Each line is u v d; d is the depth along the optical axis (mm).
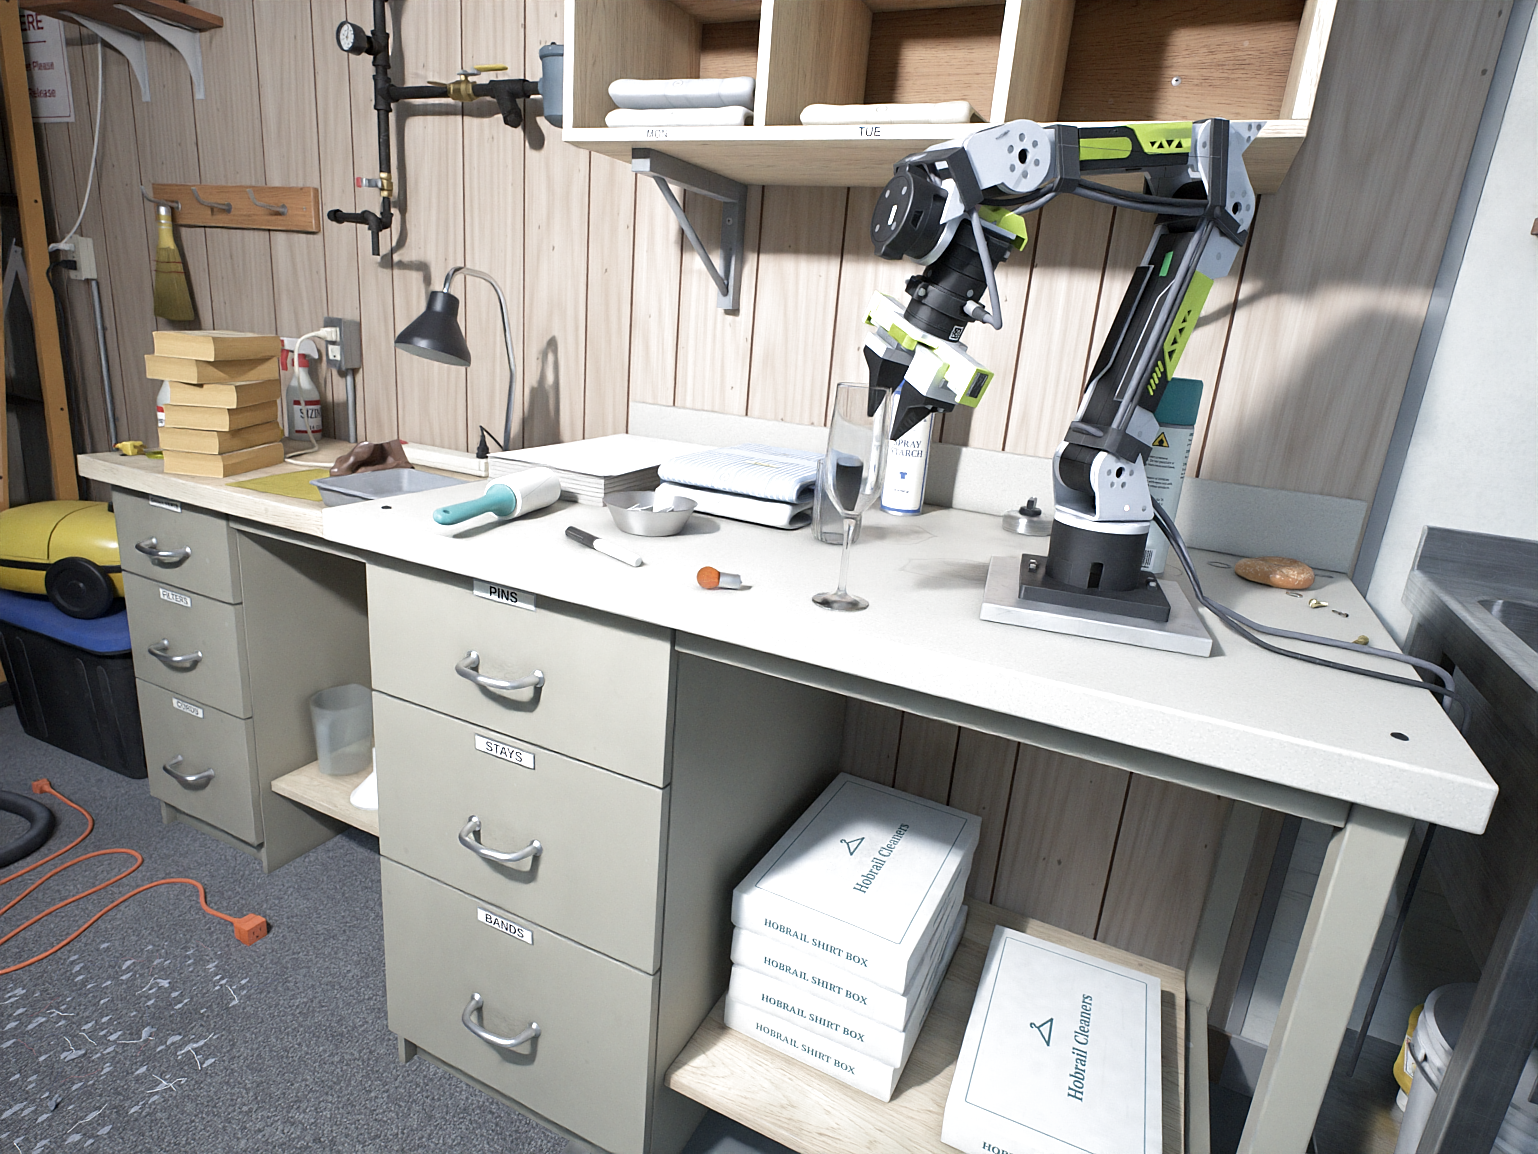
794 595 881
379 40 1613
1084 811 1431
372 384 1923
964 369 728
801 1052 1147
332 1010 1420
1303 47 893
